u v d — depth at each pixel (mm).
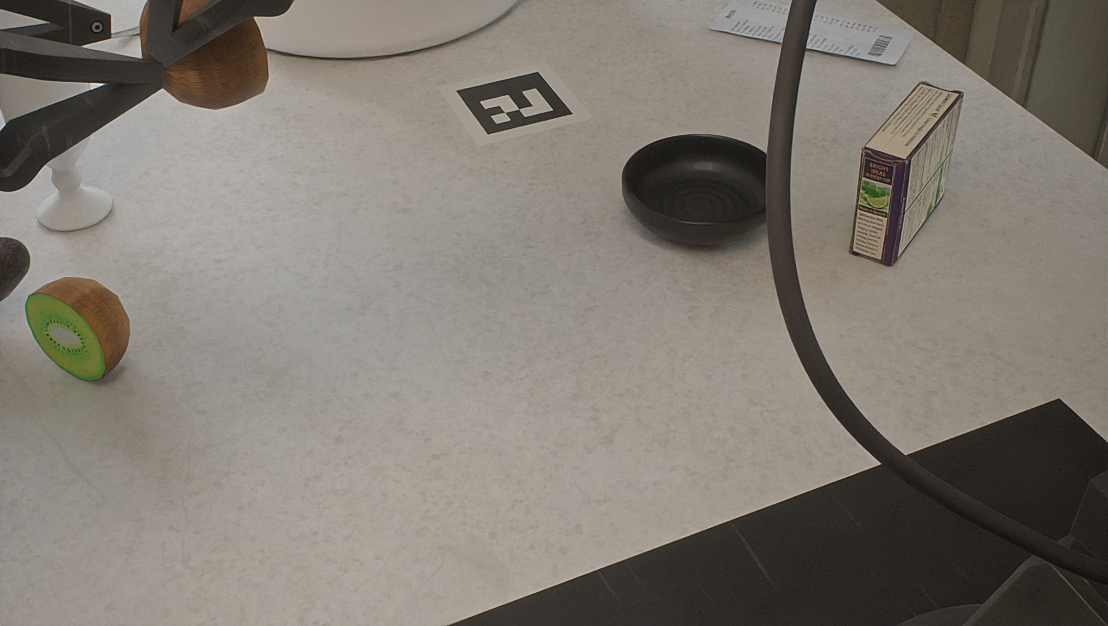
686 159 903
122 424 748
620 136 948
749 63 1016
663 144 894
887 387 757
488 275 837
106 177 924
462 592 659
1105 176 901
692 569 619
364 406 755
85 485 715
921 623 493
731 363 774
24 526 695
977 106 966
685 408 748
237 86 572
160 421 749
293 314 814
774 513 643
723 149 897
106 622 650
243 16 520
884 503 646
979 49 1824
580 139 946
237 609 654
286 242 866
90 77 516
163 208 896
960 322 796
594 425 740
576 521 690
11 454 733
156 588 664
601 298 819
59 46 511
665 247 854
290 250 860
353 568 671
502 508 698
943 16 1791
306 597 658
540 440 733
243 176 921
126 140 957
